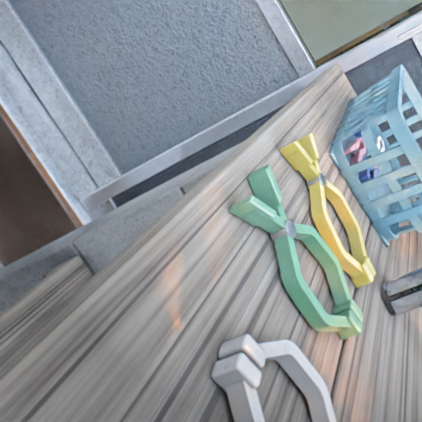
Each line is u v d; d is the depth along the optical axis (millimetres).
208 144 989
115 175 1130
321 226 348
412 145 425
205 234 240
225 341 218
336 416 266
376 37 912
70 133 1123
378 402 316
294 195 348
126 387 165
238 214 269
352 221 394
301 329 276
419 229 459
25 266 633
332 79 590
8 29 1083
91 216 1085
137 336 178
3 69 1068
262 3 971
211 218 250
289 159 363
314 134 444
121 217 587
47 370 145
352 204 446
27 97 1088
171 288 204
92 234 600
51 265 624
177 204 256
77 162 1128
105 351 165
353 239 390
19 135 1031
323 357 283
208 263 232
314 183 370
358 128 459
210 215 251
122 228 590
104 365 162
